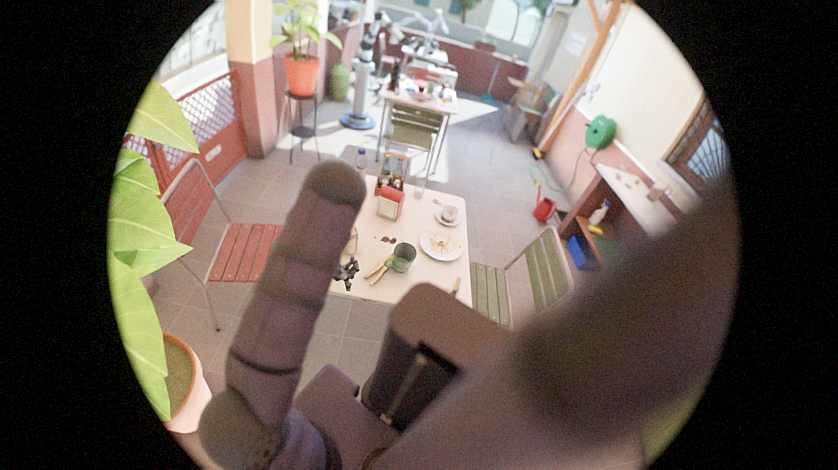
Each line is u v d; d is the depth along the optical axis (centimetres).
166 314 142.2
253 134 247.7
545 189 360.7
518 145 451.0
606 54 307.5
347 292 99.7
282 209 224.2
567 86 396.0
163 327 136.7
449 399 13.1
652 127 234.3
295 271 33.6
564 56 414.3
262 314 31.4
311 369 145.3
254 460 28.3
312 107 368.3
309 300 34.0
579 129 352.7
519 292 220.8
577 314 6.3
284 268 33.4
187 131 52.8
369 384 57.1
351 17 449.2
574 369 6.2
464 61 568.4
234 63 202.7
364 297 100.1
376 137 352.1
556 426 6.7
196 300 153.6
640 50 251.1
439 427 13.3
